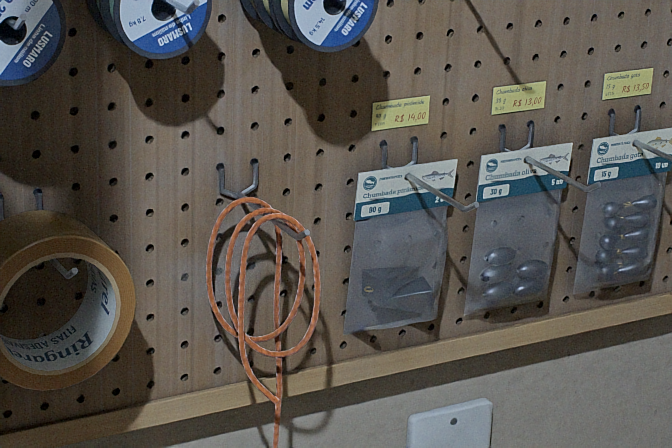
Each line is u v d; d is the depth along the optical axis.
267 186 1.059
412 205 1.108
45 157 0.973
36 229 0.928
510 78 1.128
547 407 1.289
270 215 0.997
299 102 1.049
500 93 1.127
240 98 1.026
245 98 1.028
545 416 1.291
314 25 0.942
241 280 1.017
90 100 0.974
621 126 1.195
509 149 1.150
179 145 1.015
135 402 1.065
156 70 0.990
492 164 1.125
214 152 1.030
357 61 1.060
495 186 1.135
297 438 1.172
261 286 1.084
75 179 0.988
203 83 1.009
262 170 1.052
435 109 1.105
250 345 1.039
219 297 1.070
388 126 1.089
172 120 1.007
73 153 0.981
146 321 1.048
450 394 1.232
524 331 1.212
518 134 1.149
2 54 0.853
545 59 1.138
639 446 1.359
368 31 1.056
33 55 0.862
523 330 1.211
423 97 1.095
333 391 1.174
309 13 0.937
